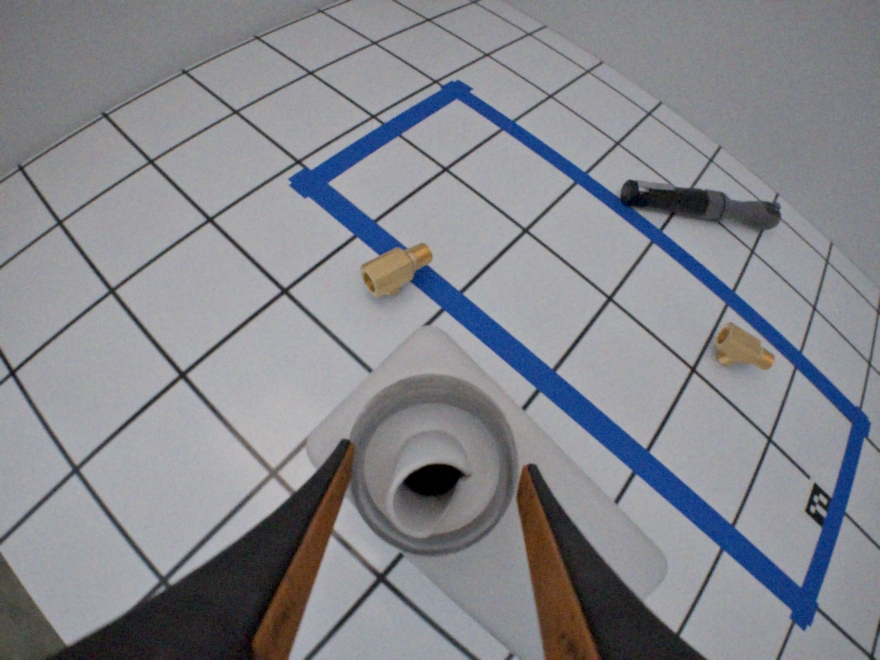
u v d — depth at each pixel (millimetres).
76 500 318
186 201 450
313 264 444
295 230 457
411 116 555
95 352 370
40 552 296
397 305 440
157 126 487
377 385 176
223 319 405
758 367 487
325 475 111
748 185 630
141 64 482
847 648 364
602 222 534
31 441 328
